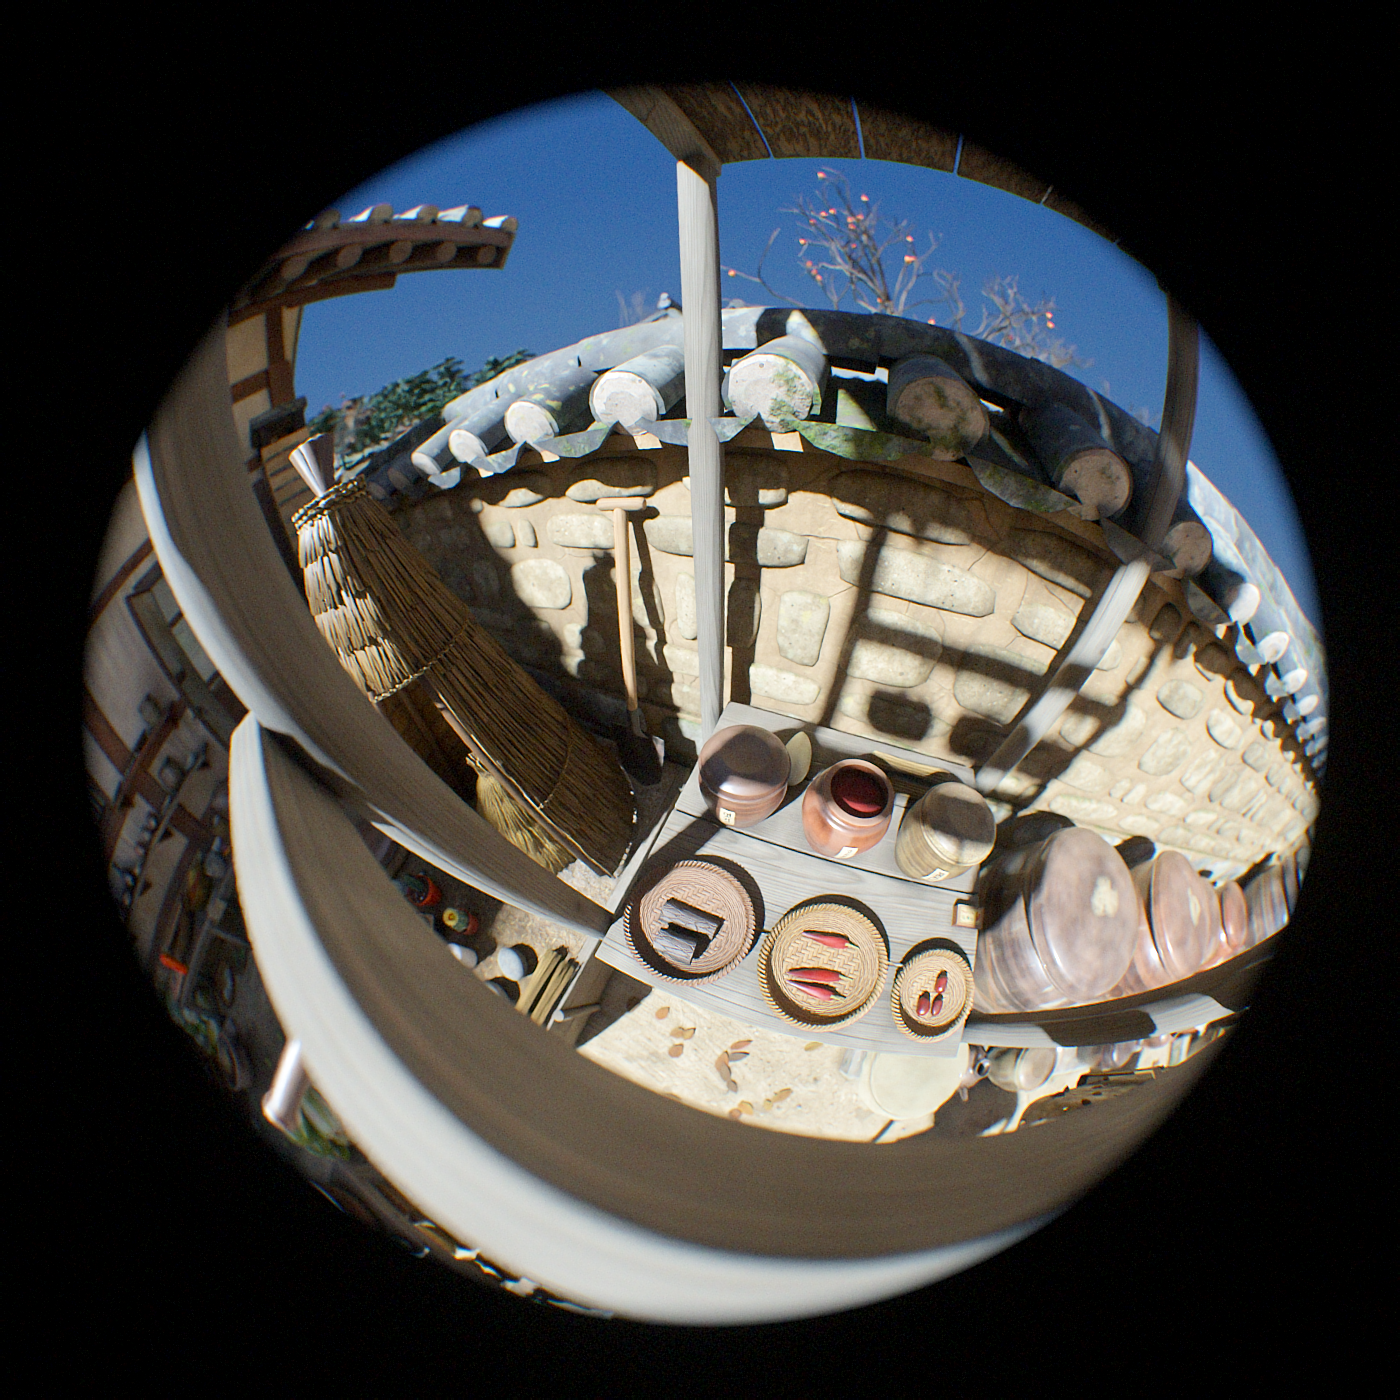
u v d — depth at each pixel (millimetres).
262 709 69
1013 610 469
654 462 570
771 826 621
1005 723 616
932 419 276
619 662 1050
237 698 1397
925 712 717
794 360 284
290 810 56
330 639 343
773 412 364
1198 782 293
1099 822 623
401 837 158
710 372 333
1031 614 445
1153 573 210
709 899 520
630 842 1030
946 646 590
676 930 483
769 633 761
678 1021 874
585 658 1108
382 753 136
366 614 365
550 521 752
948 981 364
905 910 477
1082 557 324
